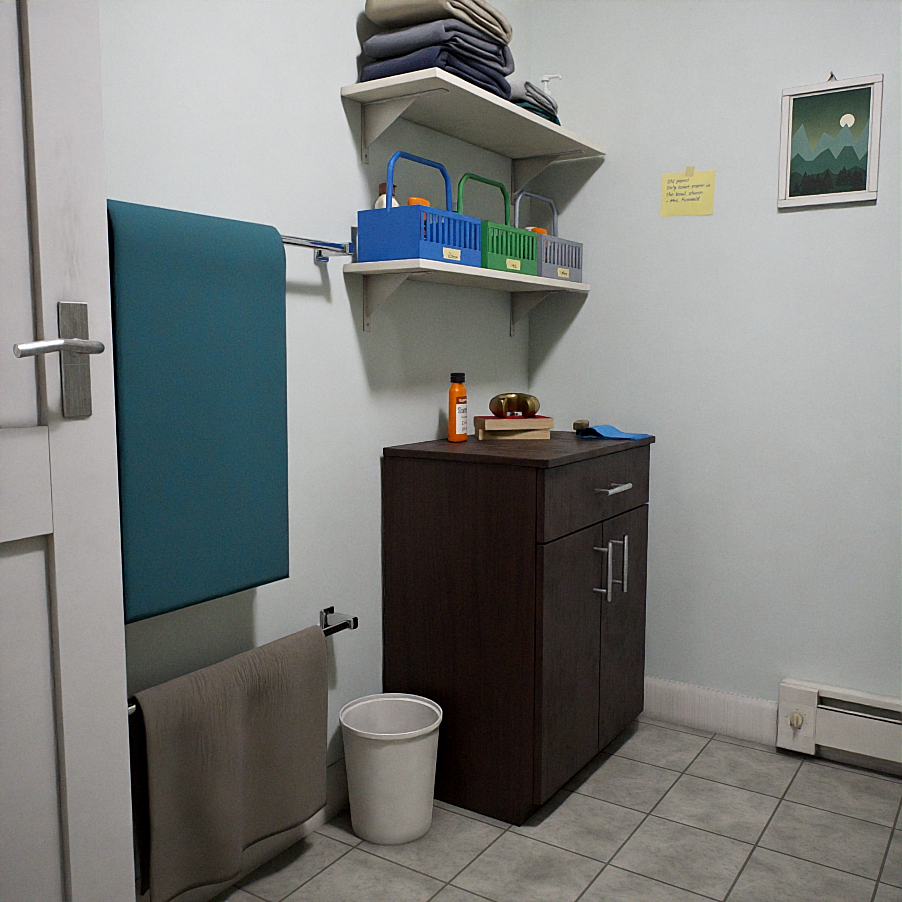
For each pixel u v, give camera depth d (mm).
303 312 1794
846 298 2123
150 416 1368
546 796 1901
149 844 1497
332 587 1921
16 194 1107
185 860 1503
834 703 2209
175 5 1489
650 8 2314
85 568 1208
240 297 1511
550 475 1824
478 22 1871
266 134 1679
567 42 2448
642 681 2354
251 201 1658
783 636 2277
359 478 1977
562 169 2490
